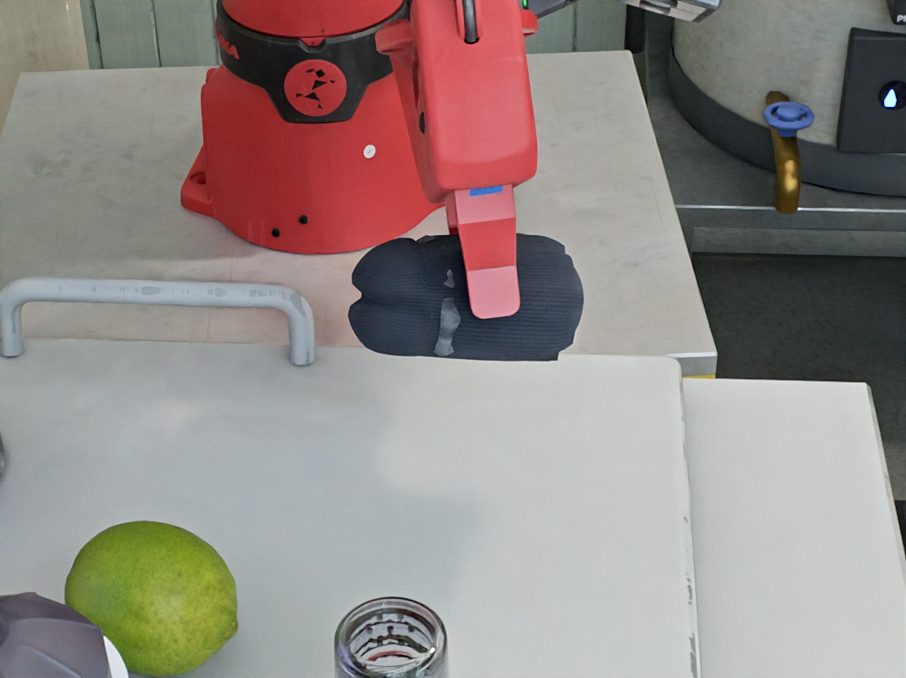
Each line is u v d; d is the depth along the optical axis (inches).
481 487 30.80
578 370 33.41
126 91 51.31
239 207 44.76
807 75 75.58
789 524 31.30
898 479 87.56
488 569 29.16
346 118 42.77
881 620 29.41
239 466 31.38
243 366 33.72
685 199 77.42
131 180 47.35
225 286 33.32
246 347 34.20
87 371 33.69
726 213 77.08
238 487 30.92
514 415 32.37
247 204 44.54
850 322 98.09
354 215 44.06
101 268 44.02
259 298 33.21
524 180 24.33
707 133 81.28
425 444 31.76
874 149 75.61
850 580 30.16
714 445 33.06
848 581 30.14
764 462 32.65
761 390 34.36
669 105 84.11
